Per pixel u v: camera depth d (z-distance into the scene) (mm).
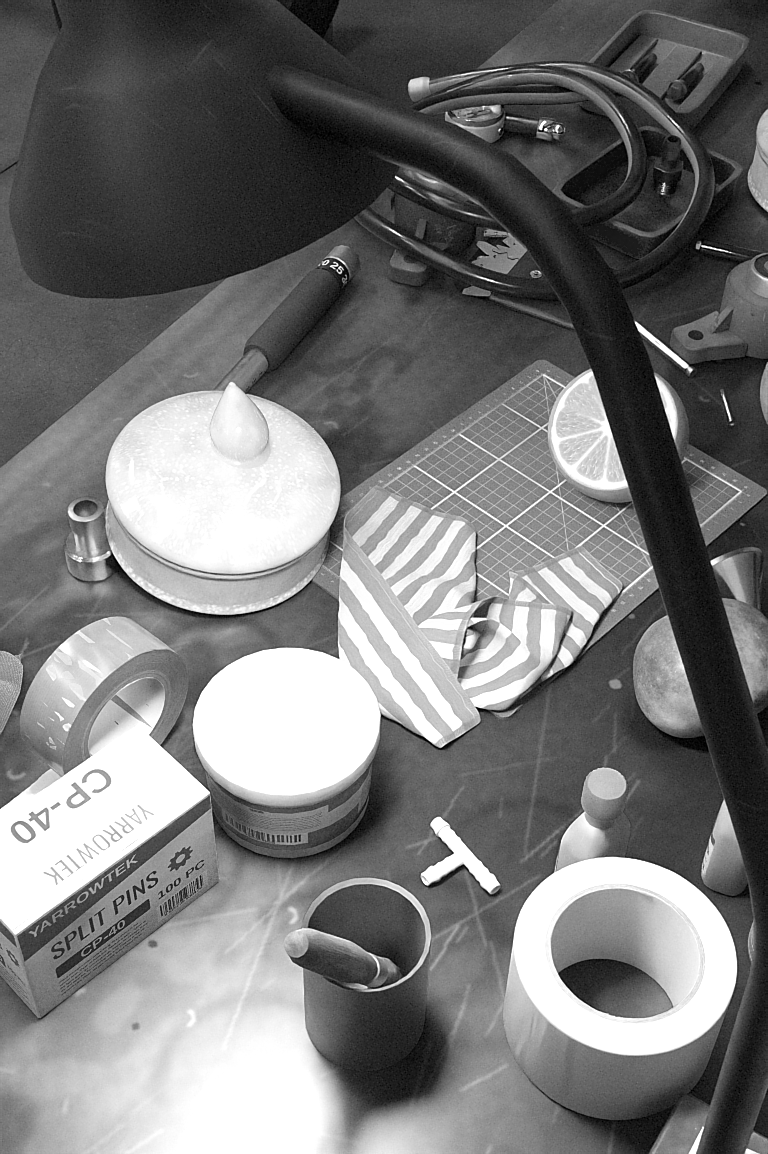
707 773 999
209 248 532
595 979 899
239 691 940
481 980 897
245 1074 856
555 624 1059
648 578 1110
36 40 3405
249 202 529
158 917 908
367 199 554
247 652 1060
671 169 1415
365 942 885
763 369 1273
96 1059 861
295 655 960
